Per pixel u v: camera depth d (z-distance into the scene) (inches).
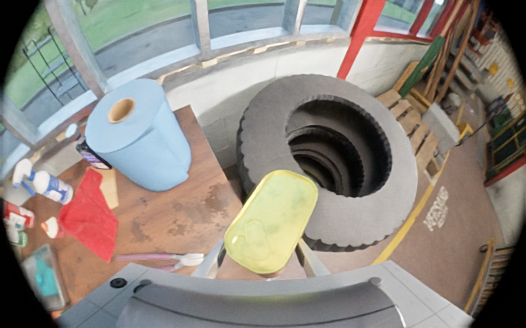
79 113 13.63
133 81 12.37
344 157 39.73
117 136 9.60
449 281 37.11
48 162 13.05
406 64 59.18
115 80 15.77
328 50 29.20
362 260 45.26
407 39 42.12
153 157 11.68
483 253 40.27
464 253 42.75
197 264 13.54
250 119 21.44
